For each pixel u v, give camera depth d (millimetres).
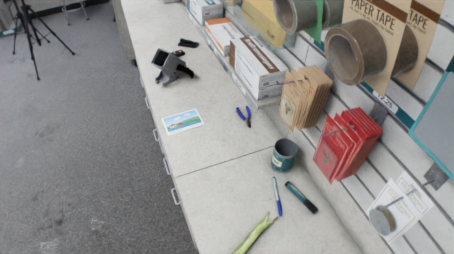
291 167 983
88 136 2214
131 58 2843
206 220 854
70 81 2733
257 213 876
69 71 2859
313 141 901
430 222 528
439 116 347
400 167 582
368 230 737
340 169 647
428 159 506
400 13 331
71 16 3880
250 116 1187
